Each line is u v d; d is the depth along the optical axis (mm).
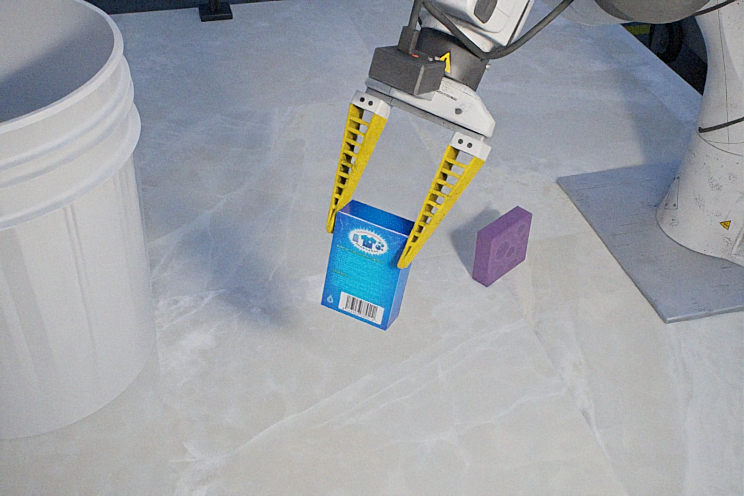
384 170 1267
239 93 1440
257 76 1488
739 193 1058
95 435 880
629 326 1017
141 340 933
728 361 976
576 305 1044
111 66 747
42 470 846
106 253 817
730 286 1062
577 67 1534
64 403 869
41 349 813
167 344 982
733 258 1095
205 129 1349
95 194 774
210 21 1658
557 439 885
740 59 978
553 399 927
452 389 936
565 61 1551
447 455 867
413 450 871
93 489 829
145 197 1204
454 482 842
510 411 913
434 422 900
